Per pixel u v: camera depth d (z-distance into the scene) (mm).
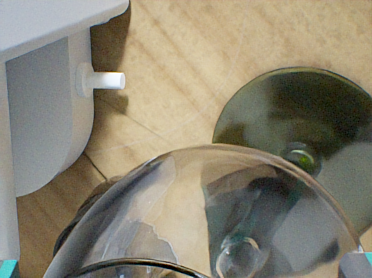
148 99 417
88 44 415
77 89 405
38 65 401
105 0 375
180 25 404
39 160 413
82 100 412
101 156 432
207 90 408
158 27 407
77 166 437
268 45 395
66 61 397
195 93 410
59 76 399
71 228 396
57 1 332
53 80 401
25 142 413
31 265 460
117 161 430
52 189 445
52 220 449
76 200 442
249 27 395
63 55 396
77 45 403
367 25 380
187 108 413
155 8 405
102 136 429
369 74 385
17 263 233
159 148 422
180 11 402
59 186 443
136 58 414
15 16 302
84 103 414
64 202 444
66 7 340
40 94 405
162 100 416
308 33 388
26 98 407
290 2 387
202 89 409
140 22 409
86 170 436
